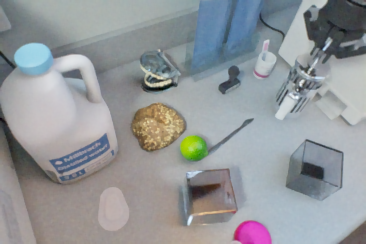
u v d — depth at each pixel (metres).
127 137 0.609
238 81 0.703
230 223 0.525
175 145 0.608
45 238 0.484
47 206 0.514
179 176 0.569
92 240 0.489
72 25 0.588
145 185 0.552
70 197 0.527
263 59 0.722
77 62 0.412
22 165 0.554
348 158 0.627
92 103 0.492
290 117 0.668
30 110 0.384
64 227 0.497
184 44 0.792
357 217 0.552
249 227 0.509
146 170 0.570
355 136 0.662
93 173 0.557
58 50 0.600
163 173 0.569
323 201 0.565
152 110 0.611
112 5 0.602
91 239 0.489
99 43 0.635
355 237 1.413
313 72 0.561
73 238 0.488
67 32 0.594
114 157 0.568
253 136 0.638
